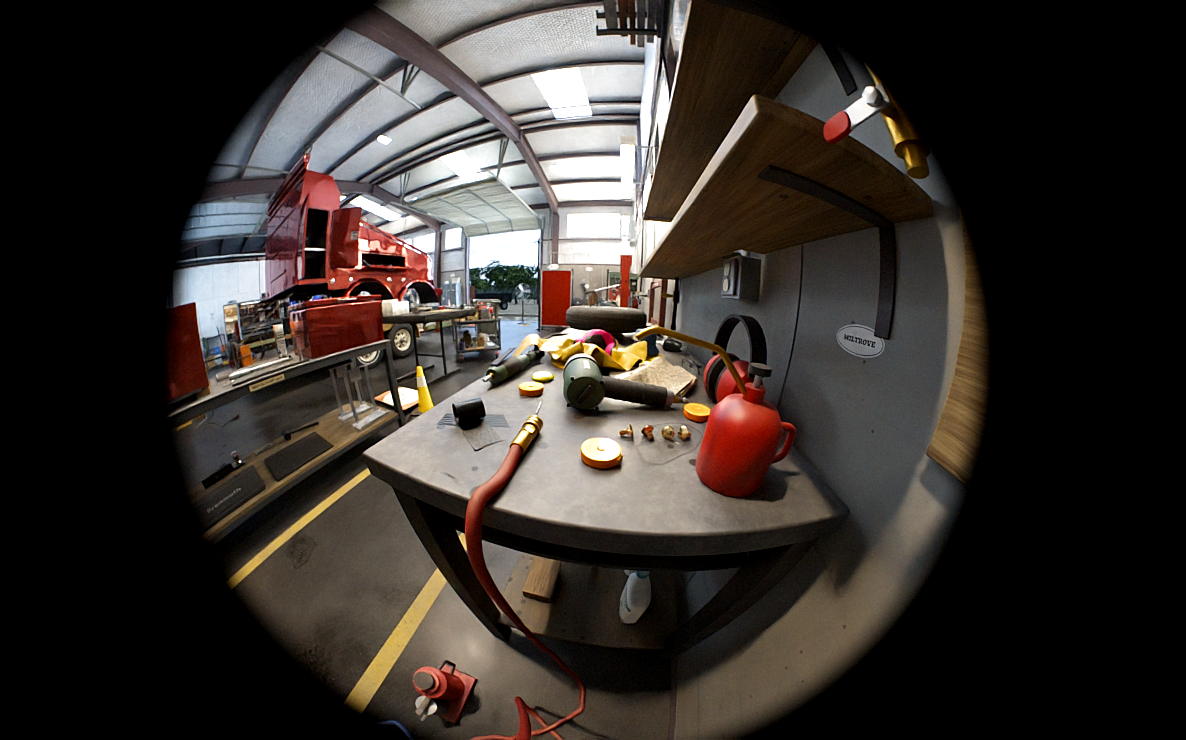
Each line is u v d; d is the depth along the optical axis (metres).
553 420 0.373
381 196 6.058
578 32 1.440
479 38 1.333
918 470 0.068
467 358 4.070
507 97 3.081
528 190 7.753
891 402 0.123
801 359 0.307
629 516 0.194
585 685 0.321
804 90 0.125
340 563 0.530
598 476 0.250
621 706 0.238
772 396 0.388
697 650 0.304
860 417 0.169
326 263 2.188
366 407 1.566
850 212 0.126
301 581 0.333
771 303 0.402
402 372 3.157
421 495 0.221
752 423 0.188
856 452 0.164
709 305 0.785
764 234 0.298
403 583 0.580
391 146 3.779
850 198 0.109
